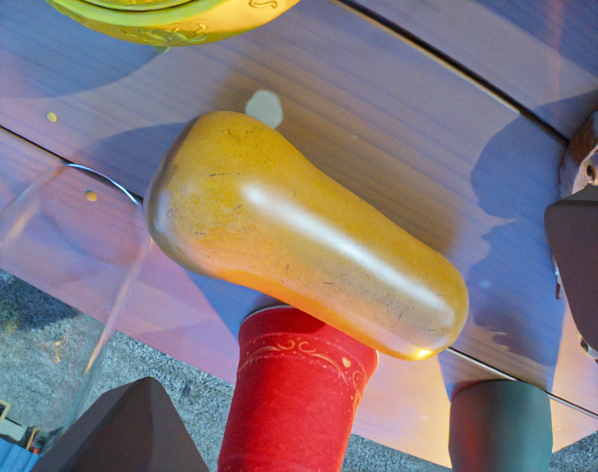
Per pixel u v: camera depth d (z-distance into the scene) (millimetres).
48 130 212
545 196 180
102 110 199
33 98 201
